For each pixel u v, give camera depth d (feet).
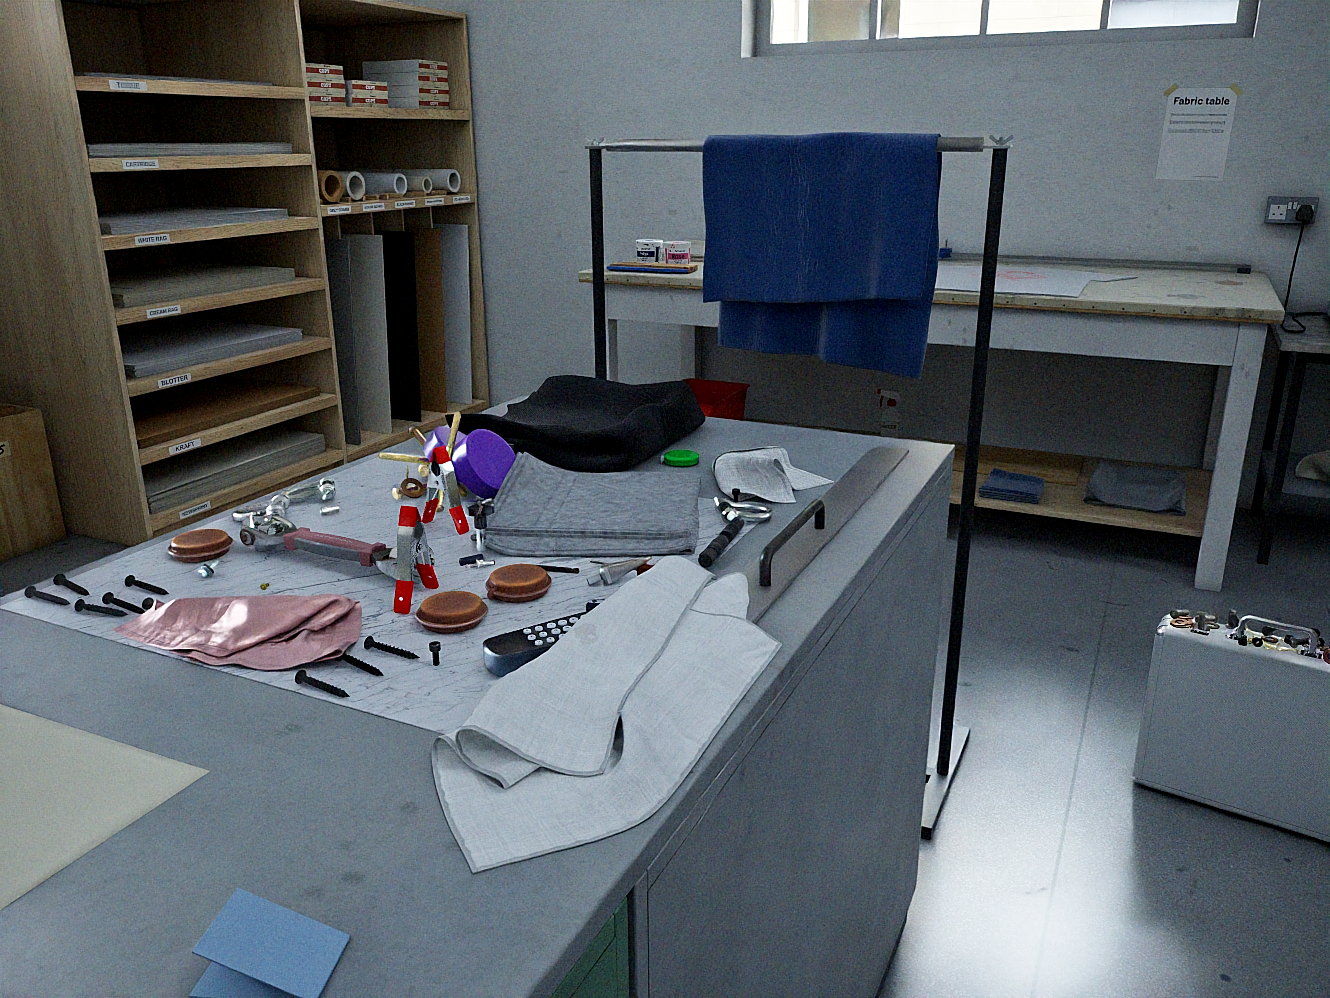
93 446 11.401
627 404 5.407
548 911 2.051
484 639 3.158
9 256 11.086
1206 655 6.712
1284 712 6.536
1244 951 5.776
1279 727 6.576
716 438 5.263
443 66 15.156
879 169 6.167
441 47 15.387
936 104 12.804
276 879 2.144
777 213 6.517
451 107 15.607
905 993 5.506
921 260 6.206
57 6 9.778
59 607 3.391
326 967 1.897
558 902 2.075
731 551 3.827
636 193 14.865
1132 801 7.081
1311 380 11.928
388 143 16.281
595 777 2.440
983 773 7.401
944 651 9.155
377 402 14.997
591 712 2.644
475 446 4.292
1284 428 10.516
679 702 2.715
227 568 3.692
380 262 14.403
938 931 5.934
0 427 11.018
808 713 3.312
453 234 16.098
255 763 2.543
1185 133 11.760
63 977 1.896
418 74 14.675
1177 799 7.100
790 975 3.559
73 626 3.258
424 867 2.177
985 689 8.523
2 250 11.108
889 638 4.308
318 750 2.596
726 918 2.830
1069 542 11.588
